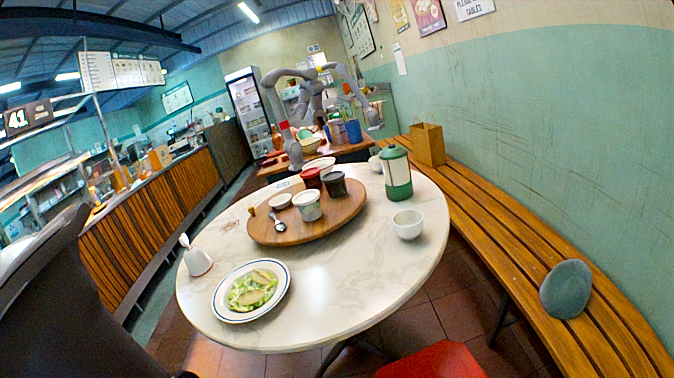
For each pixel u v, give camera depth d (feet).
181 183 8.387
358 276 1.487
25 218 7.750
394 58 6.637
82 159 4.531
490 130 3.343
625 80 0.791
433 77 4.705
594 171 1.483
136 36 6.911
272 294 1.466
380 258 1.581
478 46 2.807
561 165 1.989
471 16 2.589
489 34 2.441
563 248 1.967
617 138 1.088
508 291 1.935
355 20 9.106
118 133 12.447
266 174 4.300
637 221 0.941
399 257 1.536
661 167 0.605
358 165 3.304
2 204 1.517
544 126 2.119
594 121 1.334
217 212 10.143
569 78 1.477
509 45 2.174
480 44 2.739
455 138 4.680
